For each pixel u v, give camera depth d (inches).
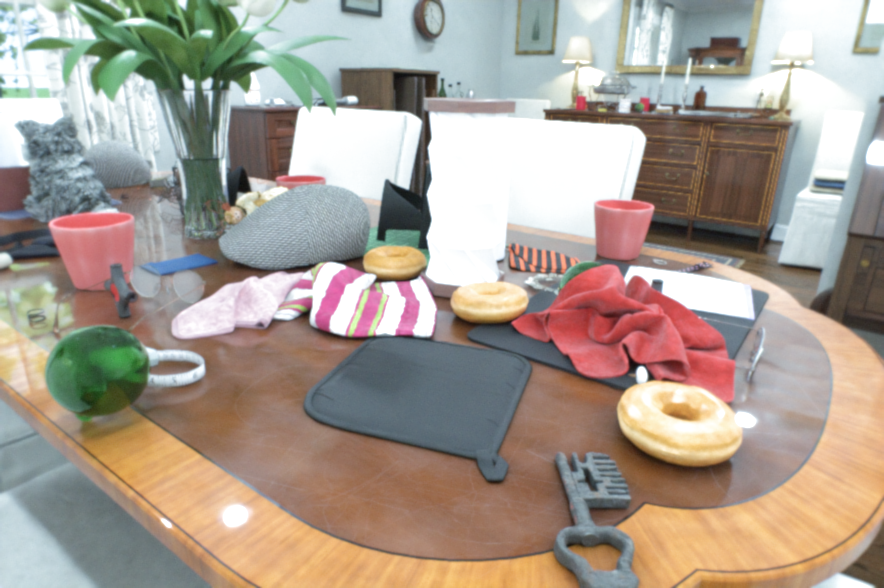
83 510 30.29
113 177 62.37
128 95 104.33
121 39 37.81
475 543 15.04
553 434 19.92
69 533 28.75
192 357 23.91
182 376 22.06
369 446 18.98
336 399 21.22
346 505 16.27
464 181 30.79
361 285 30.87
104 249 31.29
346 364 24.17
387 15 160.19
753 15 160.05
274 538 15.00
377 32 158.61
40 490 31.77
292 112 121.85
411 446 19.04
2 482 37.83
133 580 26.18
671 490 17.24
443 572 14.10
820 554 14.92
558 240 45.84
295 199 36.96
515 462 18.37
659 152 167.78
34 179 47.05
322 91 39.15
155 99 114.25
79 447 18.47
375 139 62.15
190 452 18.39
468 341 27.08
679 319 26.26
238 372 23.57
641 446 18.60
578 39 182.31
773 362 25.77
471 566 14.30
